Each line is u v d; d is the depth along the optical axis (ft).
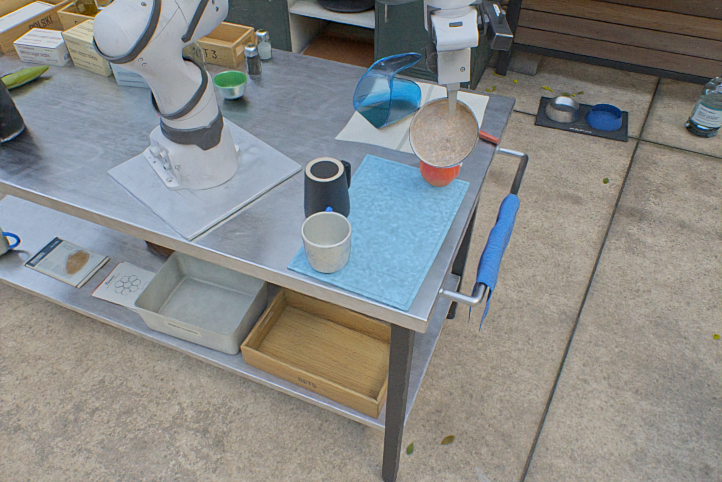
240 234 3.526
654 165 8.696
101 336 6.484
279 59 5.081
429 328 5.543
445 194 3.772
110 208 3.693
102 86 4.756
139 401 5.914
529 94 10.125
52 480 5.342
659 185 8.363
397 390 3.969
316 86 4.758
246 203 3.704
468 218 3.645
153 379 6.095
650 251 7.425
